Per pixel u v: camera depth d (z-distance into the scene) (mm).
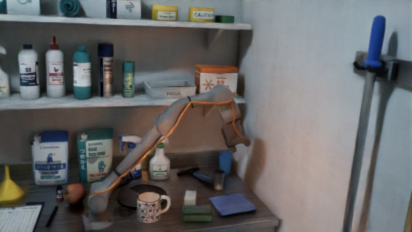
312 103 1287
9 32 1570
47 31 1611
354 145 1095
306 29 1310
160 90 1633
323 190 1241
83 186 1547
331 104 1190
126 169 1368
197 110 1895
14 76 1616
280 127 1498
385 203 988
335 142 1176
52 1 1589
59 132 1648
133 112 1804
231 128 1450
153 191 1657
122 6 1530
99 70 1596
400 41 929
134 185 1693
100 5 1647
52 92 1559
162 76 1802
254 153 1729
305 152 1335
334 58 1170
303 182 1352
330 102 1195
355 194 1012
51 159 1654
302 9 1330
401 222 940
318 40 1246
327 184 1220
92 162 1703
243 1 1801
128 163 1365
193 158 1933
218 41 1840
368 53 933
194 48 1814
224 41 1849
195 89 1686
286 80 1445
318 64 1249
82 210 1497
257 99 1686
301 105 1352
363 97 957
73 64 1546
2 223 1377
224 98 1363
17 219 1406
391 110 961
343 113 1137
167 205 1499
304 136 1339
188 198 1570
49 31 1613
